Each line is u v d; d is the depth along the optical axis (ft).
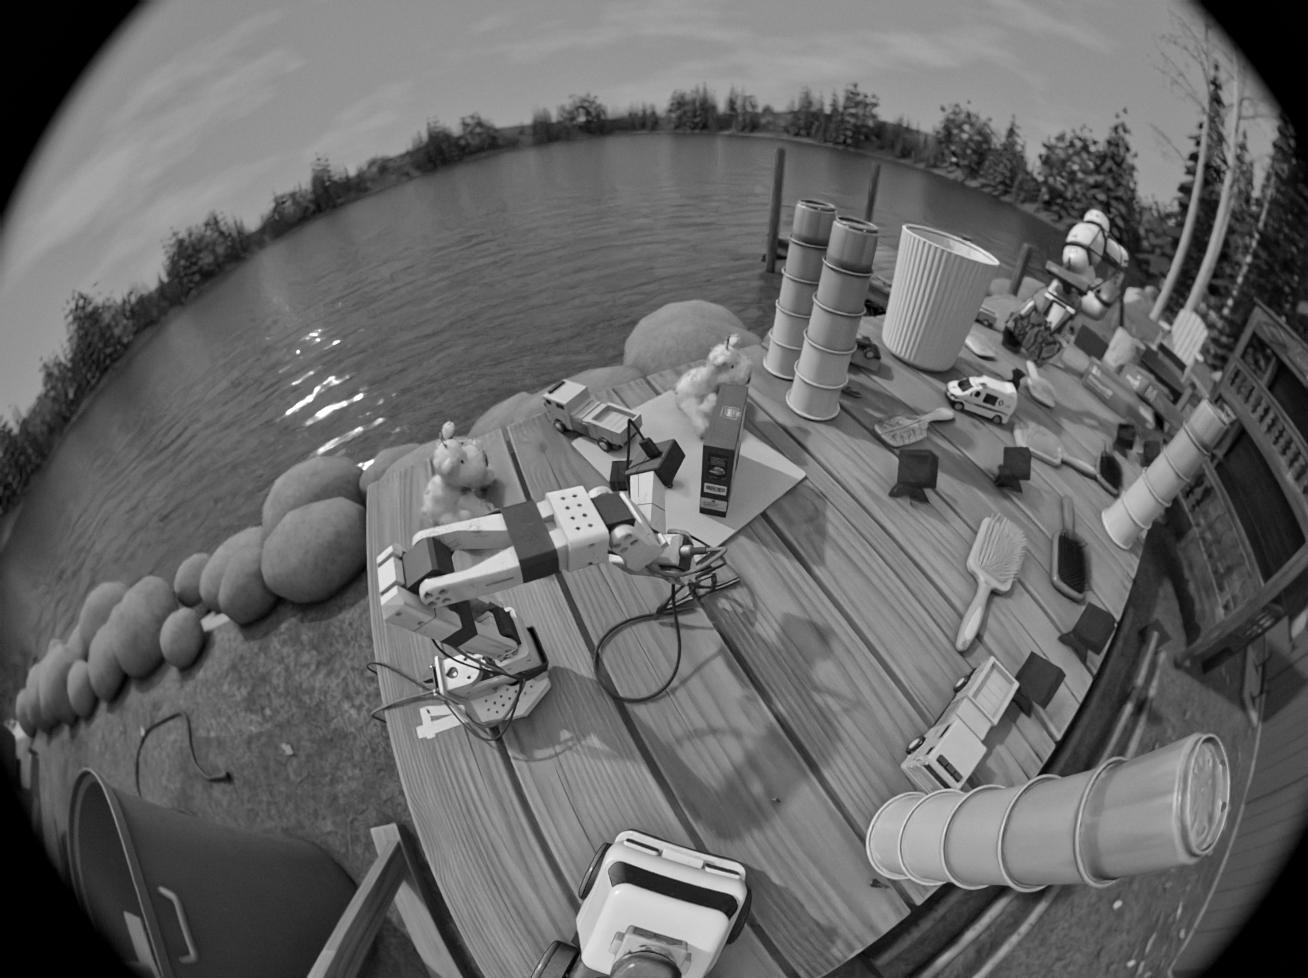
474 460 1.644
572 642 1.492
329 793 2.116
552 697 1.349
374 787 2.256
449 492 1.711
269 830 1.661
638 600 1.611
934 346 2.471
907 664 1.366
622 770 1.181
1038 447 2.062
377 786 2.268
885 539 1.754
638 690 1.373
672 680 1.365
